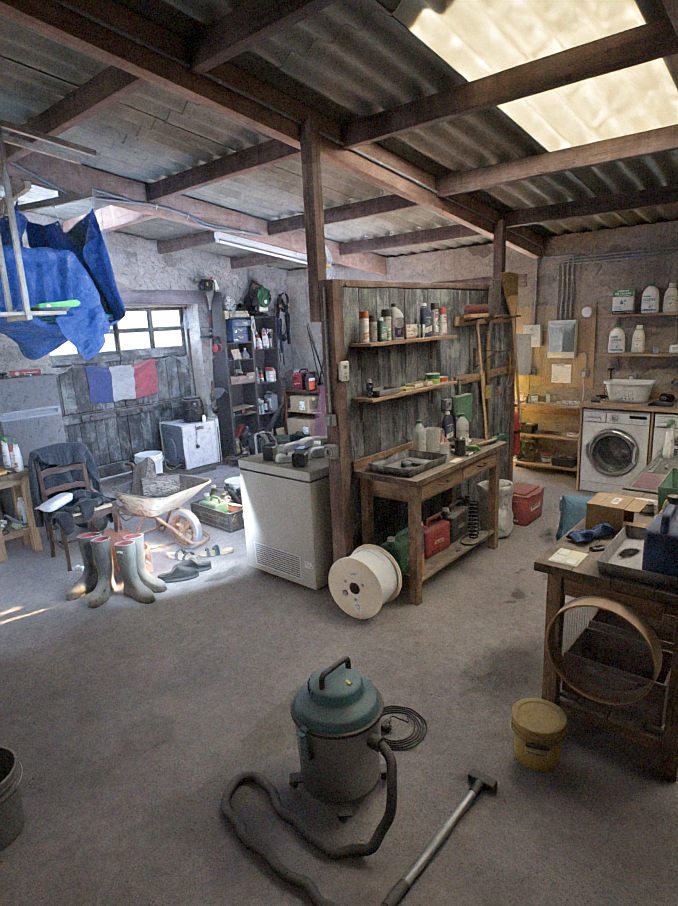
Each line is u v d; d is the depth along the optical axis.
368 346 3.399
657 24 2.353
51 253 3.908
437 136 3.676
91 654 3.228
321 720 2.003
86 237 4.312
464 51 2.767
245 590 3.928
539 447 6.553
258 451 7.576
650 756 2.291
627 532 2.502
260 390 8.373
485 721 2.545
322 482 3.732
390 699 2.727
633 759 2.281
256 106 3.000
